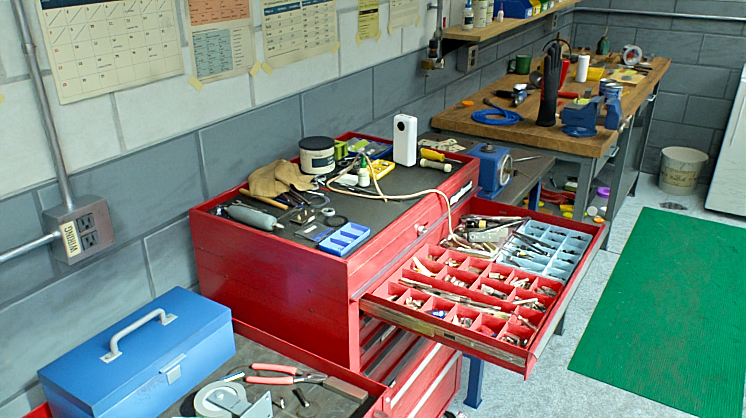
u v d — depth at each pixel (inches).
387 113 84.86
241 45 56.79
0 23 38.16
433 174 63.28
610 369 92.83
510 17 103.32
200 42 52.42
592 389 89.21
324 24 67.08
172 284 56.61
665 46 150.67
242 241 51.56
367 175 59.78
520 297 50.65
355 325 49.23
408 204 56.60
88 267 48.17
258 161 63.11
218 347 49.82
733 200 137.40
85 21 42.73
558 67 89.56
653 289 112.90
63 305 47.01
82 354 44.70
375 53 78.07
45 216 43.38
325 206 56.26
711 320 104.10
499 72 120.75
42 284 45.12
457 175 61.09
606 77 120.71
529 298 50.19
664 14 147.31
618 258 123.75
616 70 125.88
